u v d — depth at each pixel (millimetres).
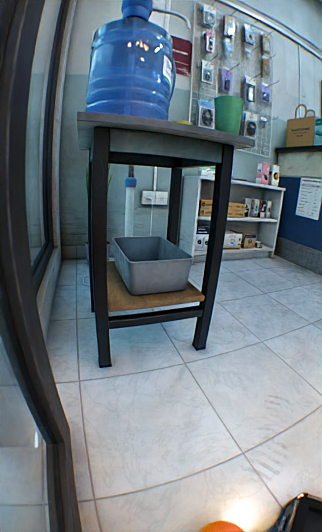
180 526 210
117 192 1376
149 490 274
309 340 701
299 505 195
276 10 1242
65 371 541
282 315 874
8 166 169
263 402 468
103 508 233
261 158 1637
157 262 567
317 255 1393
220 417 435
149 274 574
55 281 1015
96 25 984
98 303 513
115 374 555
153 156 763
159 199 1446
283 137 1647
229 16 1119
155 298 583
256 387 518
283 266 1505
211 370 586
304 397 465
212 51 1167
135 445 364
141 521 217
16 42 131
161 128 410
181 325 800
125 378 544
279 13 1258
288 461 307
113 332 734
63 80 1015
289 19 1301
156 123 400
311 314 875
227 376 562
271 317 861
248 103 1459
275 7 1229
